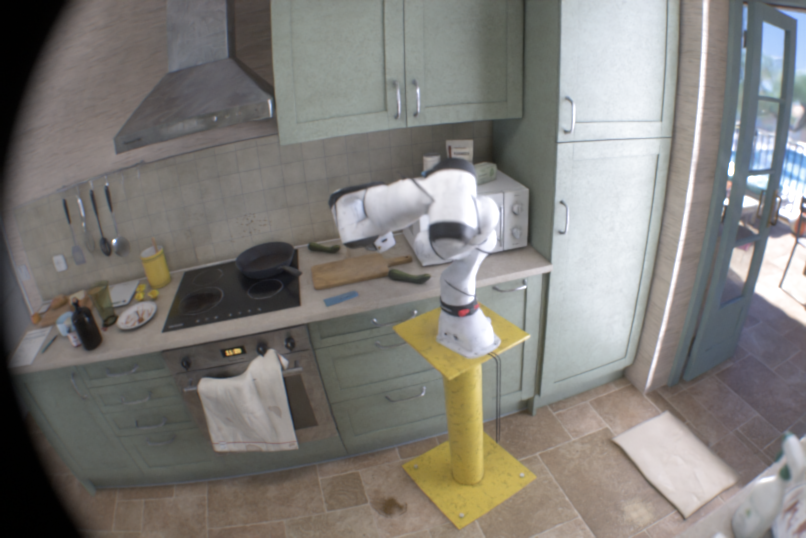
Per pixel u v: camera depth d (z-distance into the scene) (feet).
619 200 6.053
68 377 3.681
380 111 5.124
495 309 6.055
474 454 5.716
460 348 4.679
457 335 4.670
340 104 4.884
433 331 4.993
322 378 5.368
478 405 5.361
